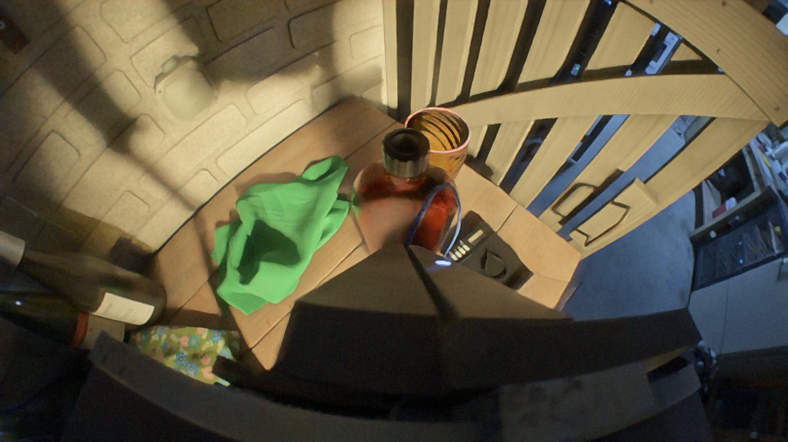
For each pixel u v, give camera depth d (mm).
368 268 56
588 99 278
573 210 444
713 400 509
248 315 303
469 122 511
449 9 366
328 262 340
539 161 447
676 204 1440
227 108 325
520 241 353
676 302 1084
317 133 454
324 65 411
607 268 1226
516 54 1345
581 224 424
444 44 436
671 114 197
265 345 286
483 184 398
